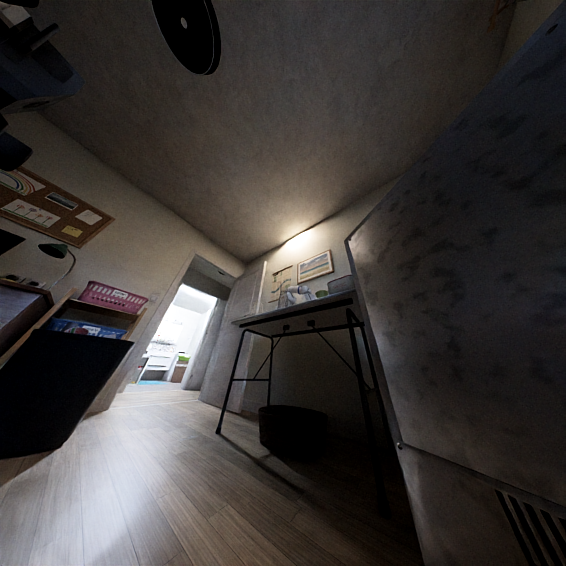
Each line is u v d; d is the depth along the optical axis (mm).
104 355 814
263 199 1983
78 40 1065
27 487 448
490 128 246
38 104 513
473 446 189
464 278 233
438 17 944
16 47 432
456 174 276
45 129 1393
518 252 191
